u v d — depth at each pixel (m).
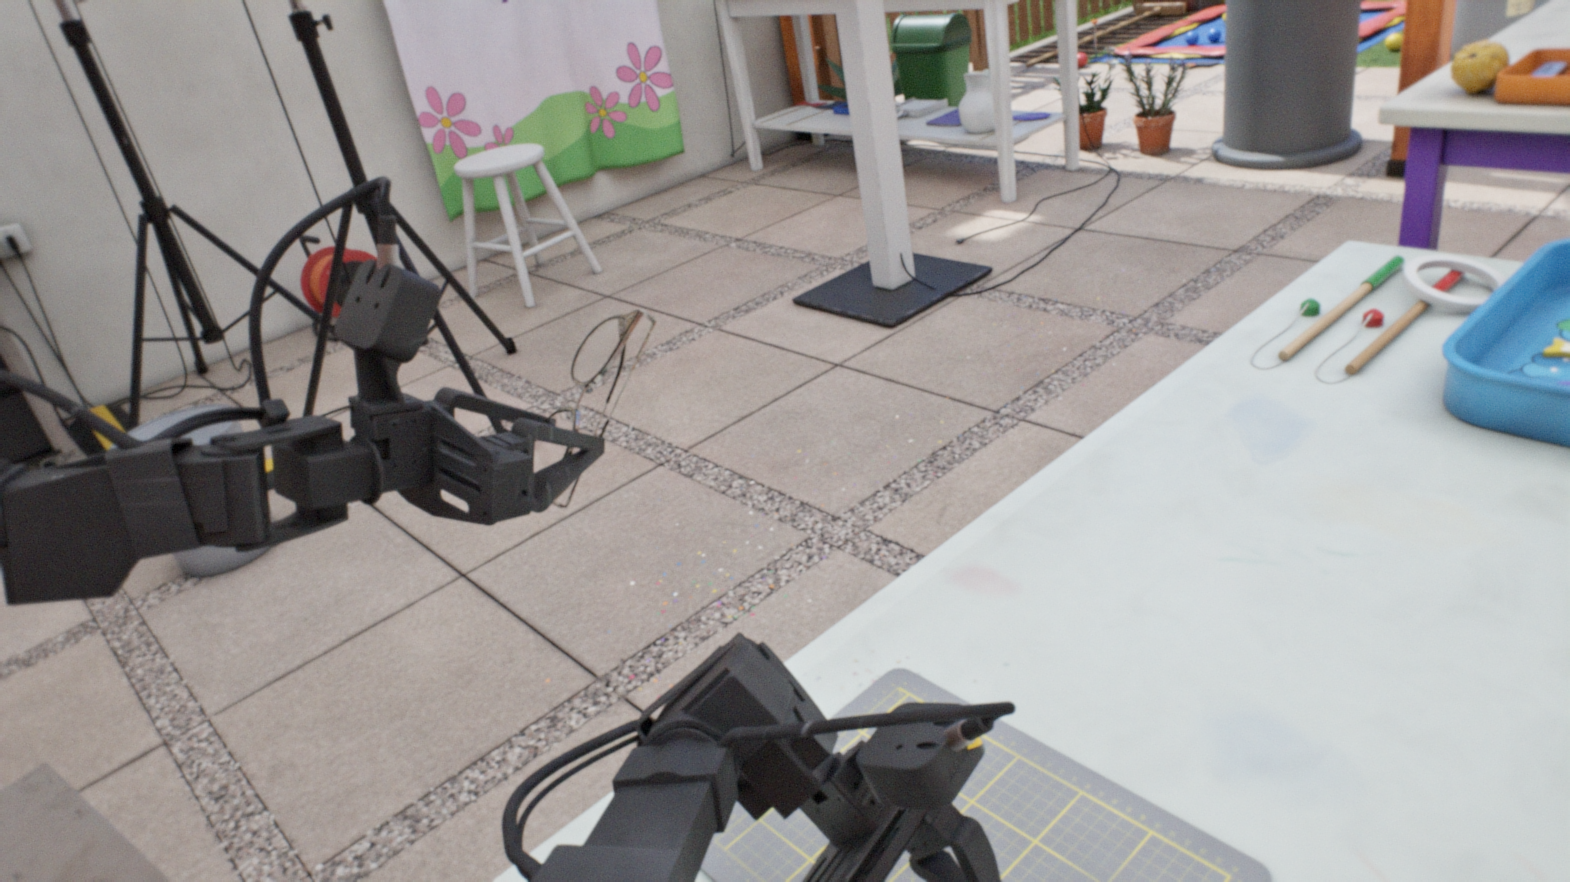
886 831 0.590
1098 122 3.963
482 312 3.000
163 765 1.771
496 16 3.779
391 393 0.581
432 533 2.297
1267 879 0.613
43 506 0.497
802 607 1.860
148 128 3.233
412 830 1.550
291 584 2.209
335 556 2.280
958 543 0.956
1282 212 3.132
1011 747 0.731
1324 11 3.245
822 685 0.822
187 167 3.329
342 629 2.034
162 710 1.906
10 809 0.871
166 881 0.773
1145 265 2.951
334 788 1.654
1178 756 0.706
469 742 1.696
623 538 2.153
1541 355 1.066
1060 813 0.677
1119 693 0.764
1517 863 0.600
